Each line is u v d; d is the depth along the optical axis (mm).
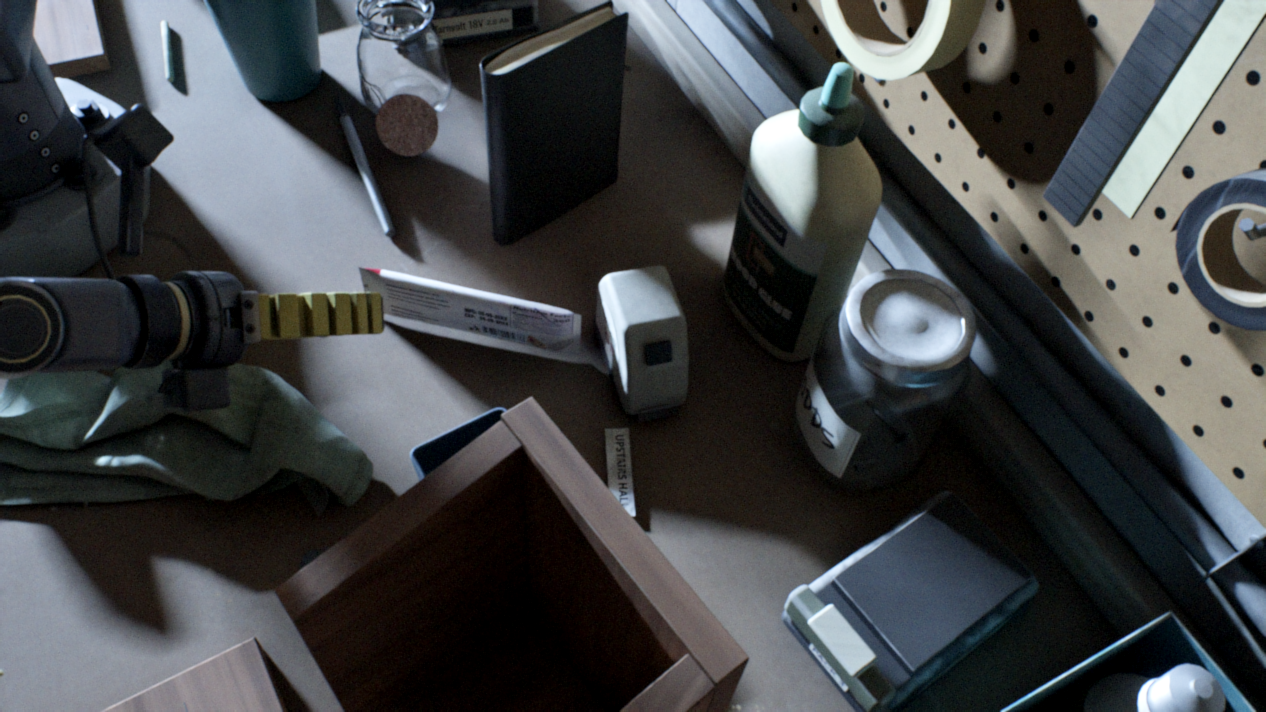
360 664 469
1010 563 569
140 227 500
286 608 401
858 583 557
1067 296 532
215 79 827
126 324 475
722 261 746
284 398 616
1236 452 470
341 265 723
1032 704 522
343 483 599
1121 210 481
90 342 462
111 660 553
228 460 619
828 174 573
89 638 559
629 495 627
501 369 679
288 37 764
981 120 543
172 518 603
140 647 558
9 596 570
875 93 617
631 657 442
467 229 750
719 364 692
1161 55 398
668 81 860
